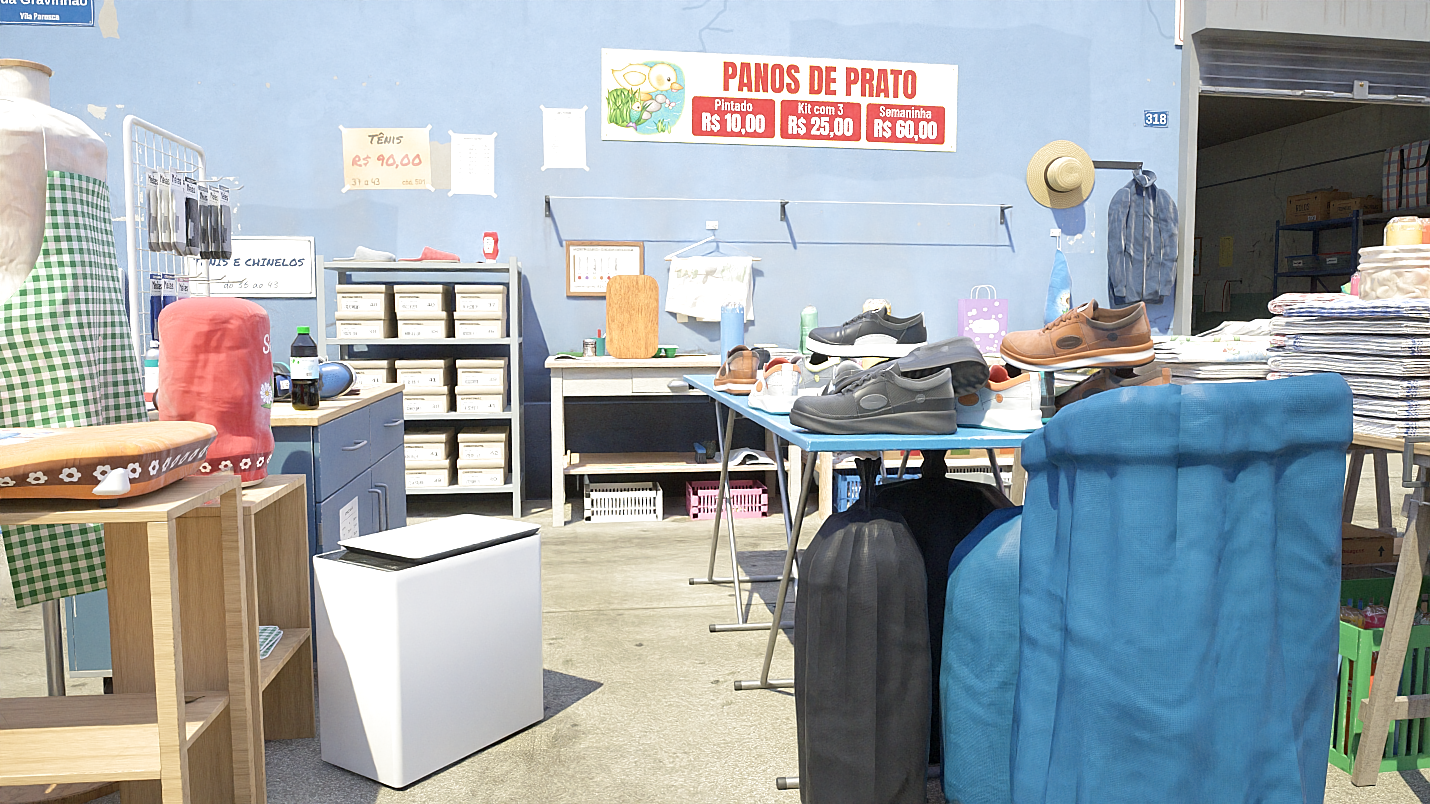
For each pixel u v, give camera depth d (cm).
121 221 483.9
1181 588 138.8
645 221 520.2
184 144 313.1
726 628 302.5
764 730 230.2
